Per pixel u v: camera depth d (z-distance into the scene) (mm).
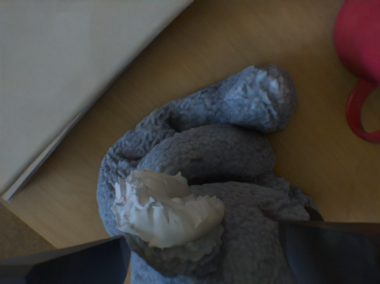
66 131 283
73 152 314
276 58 291
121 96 299
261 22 282
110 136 310
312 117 308
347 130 312
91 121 305
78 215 335
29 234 1219
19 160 285
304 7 278
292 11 279
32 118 274
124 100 300
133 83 296
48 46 257
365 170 325
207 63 291
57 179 322
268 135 312
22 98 269
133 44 258
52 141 281
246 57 290
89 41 257
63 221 337
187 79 295
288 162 321
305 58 291
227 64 292
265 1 276
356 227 102
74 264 110
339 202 335
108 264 134
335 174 326
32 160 286
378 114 308
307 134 313
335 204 336
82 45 257
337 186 330
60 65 262
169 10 251
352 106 285
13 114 273
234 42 286
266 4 277
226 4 277
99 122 306
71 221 337
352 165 323
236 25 282
